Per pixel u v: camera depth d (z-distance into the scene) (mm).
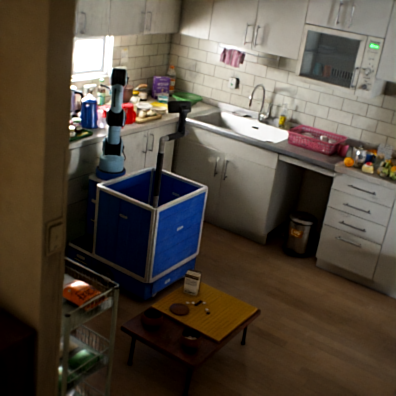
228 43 4656
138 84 5140
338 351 3551
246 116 5057
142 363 3214
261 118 4949
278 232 4991
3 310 2078
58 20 1630
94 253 3835
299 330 3700
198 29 4776
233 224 4856
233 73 5058
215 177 4757
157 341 3013
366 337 3727
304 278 4320
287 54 4404
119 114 3671
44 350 2050
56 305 2026
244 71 4994
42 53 1645
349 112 4577
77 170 3969
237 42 4610
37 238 1868
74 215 4092
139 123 4418
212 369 3245
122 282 3763
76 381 2403
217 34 4690
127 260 3682
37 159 1771
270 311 3856
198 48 5189
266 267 4398
